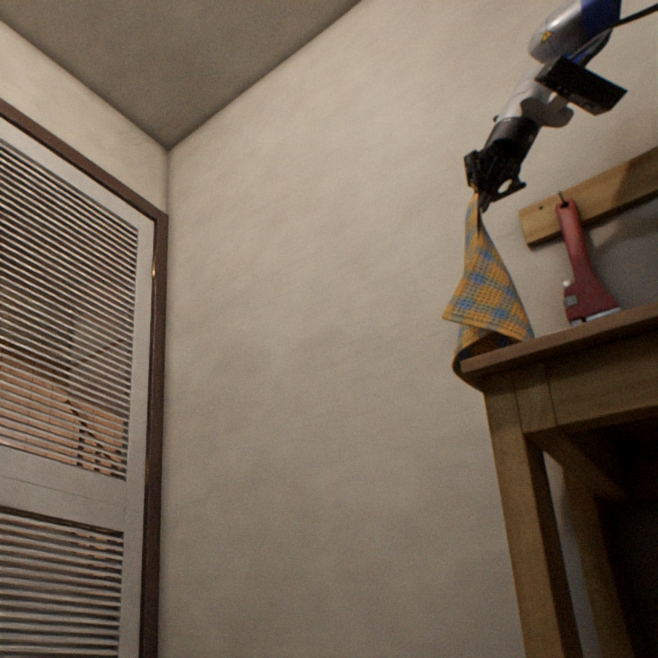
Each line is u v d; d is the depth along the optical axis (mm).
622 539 1004
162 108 2190
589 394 691
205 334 1929
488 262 985
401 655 1226
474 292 964
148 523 1818
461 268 1345
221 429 1765
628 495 974
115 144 2154
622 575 979
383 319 1461
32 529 1559
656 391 647
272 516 1550
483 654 1115
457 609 1170
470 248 1030
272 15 1847
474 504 1197
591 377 694
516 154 1062
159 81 2085
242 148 2037
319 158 1758
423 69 1560
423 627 1209
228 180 2048
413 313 1405
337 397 1499
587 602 1017
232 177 2036
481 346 1059
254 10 1835
